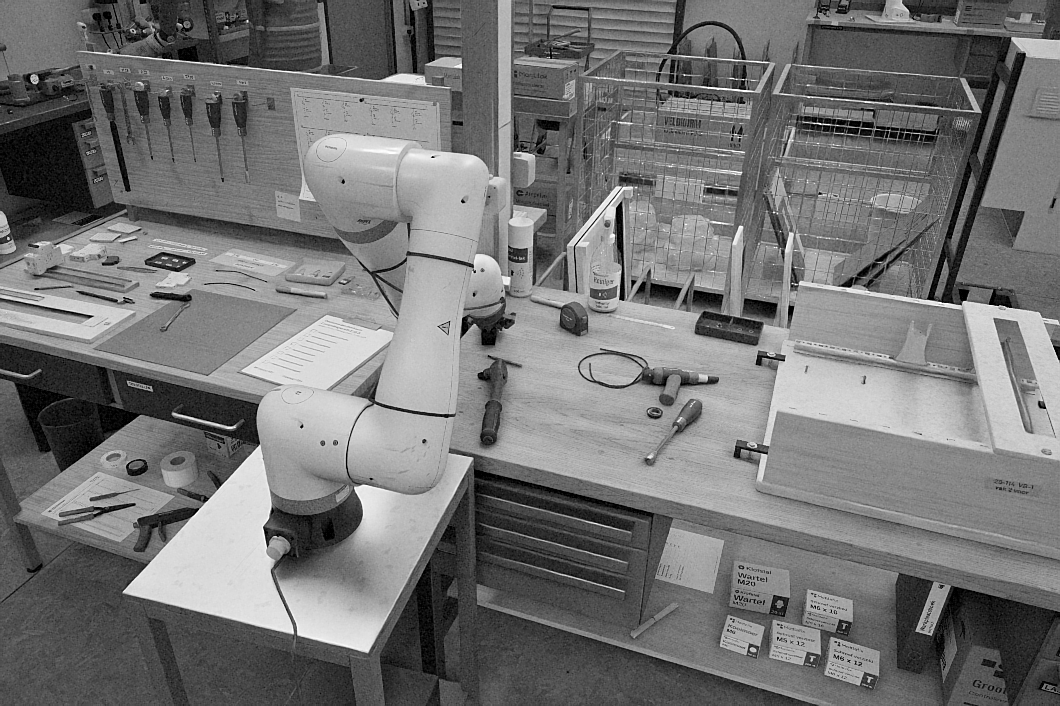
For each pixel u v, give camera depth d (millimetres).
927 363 1792
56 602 2344
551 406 1712
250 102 2154
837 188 5624
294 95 2096
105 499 2400
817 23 6295
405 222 1262
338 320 1977
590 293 2077
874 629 2016
